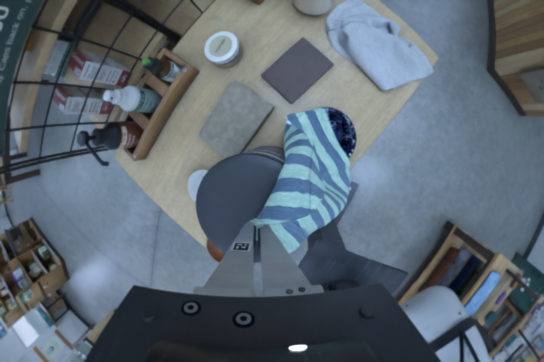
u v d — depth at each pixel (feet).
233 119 1.072
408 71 0.907
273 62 1.026
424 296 0.786
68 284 7.611
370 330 0.169
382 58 0.869
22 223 5.878
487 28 2.151
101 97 1.075
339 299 0.227
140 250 5.171
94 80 0.775
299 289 0.297
